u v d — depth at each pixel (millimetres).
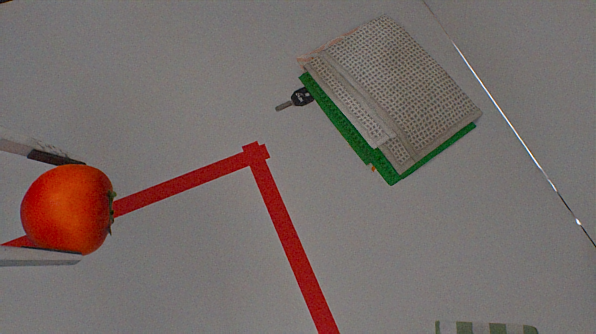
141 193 520
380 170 524
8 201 518
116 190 522
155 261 487
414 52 569
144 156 540
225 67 593
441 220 502
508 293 468
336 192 517
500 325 454
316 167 531
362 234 496
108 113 566
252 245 493
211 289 474
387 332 454
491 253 485
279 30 617
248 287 474
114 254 491
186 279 478
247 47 606
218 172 529
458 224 499
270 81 582
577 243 489
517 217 502
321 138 547
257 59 597
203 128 555
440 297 467
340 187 520
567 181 492
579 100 436
